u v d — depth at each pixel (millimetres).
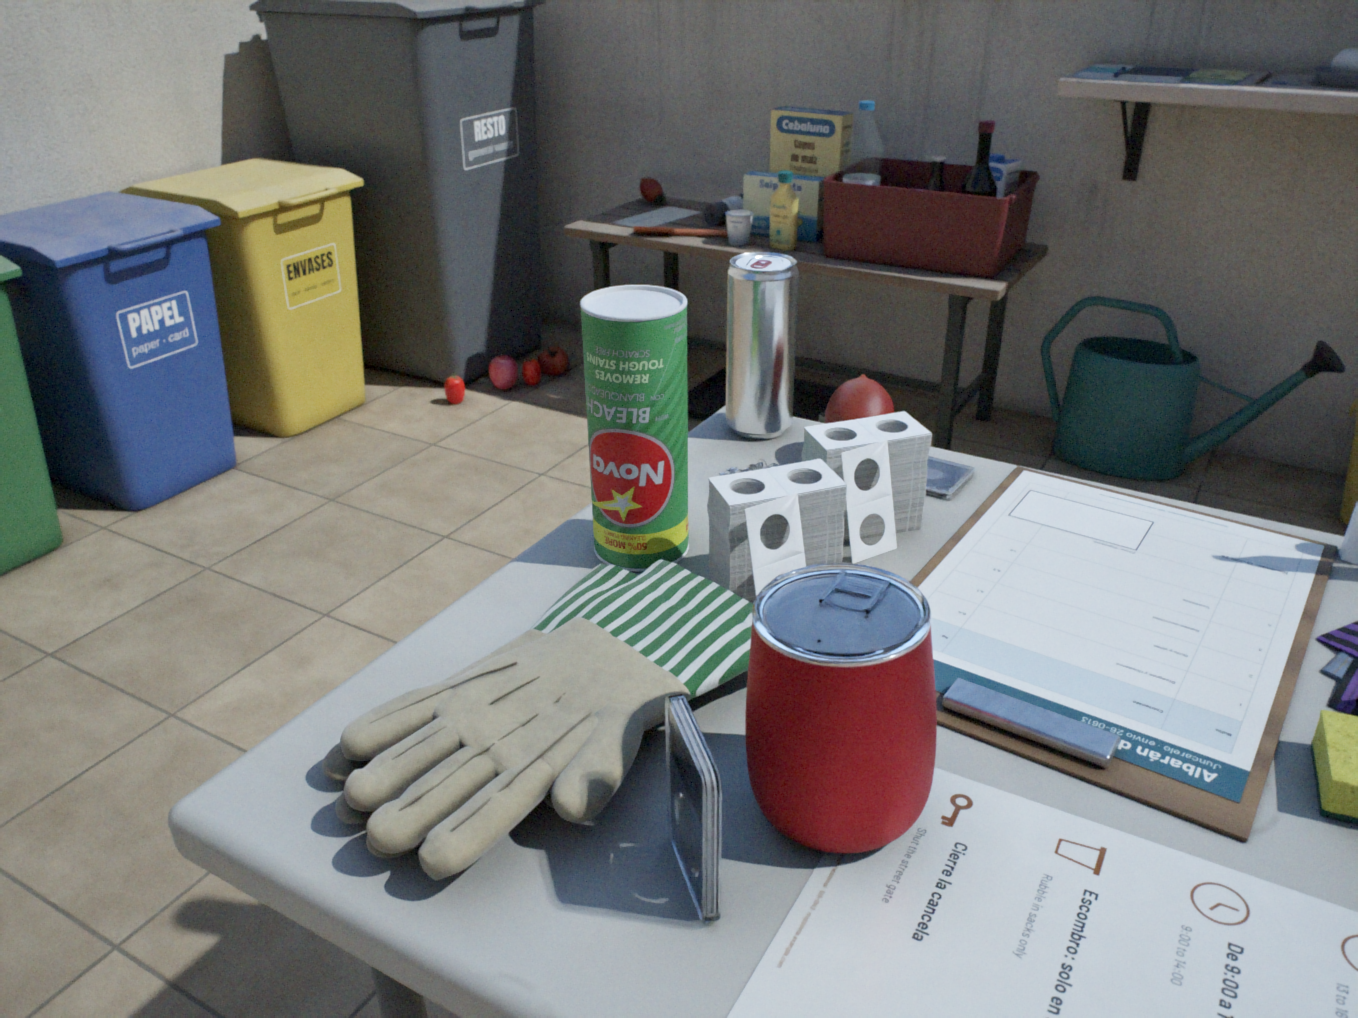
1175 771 552
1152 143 2382
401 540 2247
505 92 2798
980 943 465
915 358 2882
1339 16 2123
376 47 2570
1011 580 712
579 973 454
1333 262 2302
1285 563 727
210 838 528
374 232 2849
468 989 455
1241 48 2227
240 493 2438
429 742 531
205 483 2483
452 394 2846
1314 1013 434
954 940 467
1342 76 1983
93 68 2496
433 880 499
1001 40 2451
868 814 482
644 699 564
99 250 2097
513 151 2884
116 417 2249
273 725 1734
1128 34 2319
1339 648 644
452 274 2810
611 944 467
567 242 3306
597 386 678
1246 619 670
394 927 477
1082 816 531
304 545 2233
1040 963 456
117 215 2255
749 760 512
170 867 1476
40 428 2391
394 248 2837
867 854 510
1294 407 2459
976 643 651
